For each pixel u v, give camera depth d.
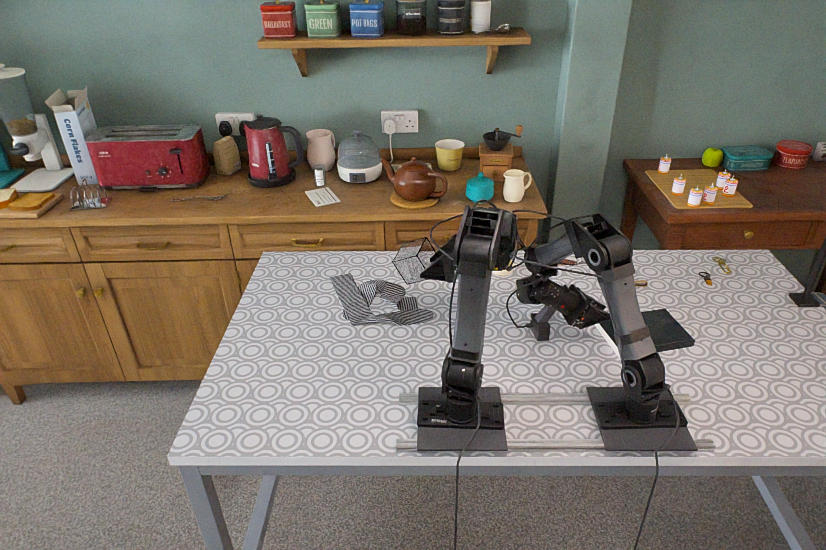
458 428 1.297
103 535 2.031
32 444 2.375
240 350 1.570
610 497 2.139
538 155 2.519
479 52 2.291
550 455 1.266
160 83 2.328
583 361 1.520
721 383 1.446
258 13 2.201
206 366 2.429
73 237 2.104
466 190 2.108
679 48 2.299
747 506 2.102
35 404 2.563
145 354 2.388
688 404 1.385
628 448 1.246
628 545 1.981
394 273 1.884
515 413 1.369
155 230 2.091
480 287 1.192
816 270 1.666
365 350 1.565
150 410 2.526
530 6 2.208
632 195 2.512
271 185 2.240
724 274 1.860
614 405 1.337
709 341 1.582
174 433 2.416
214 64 2.294
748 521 2.052
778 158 2.420
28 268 2.163
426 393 1.390
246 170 2.394
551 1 2.200
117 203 2.145
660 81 2.364
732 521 2.053
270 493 1.903
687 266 1.902
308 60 2.294
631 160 2.496
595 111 2.302
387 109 2.401
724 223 2.129
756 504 2.109
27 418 2.494
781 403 1.388
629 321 1.255
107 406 2.549
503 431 1.289
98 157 2.157
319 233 2.120
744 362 1.510
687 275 1.857
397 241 2.144
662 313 1.648
